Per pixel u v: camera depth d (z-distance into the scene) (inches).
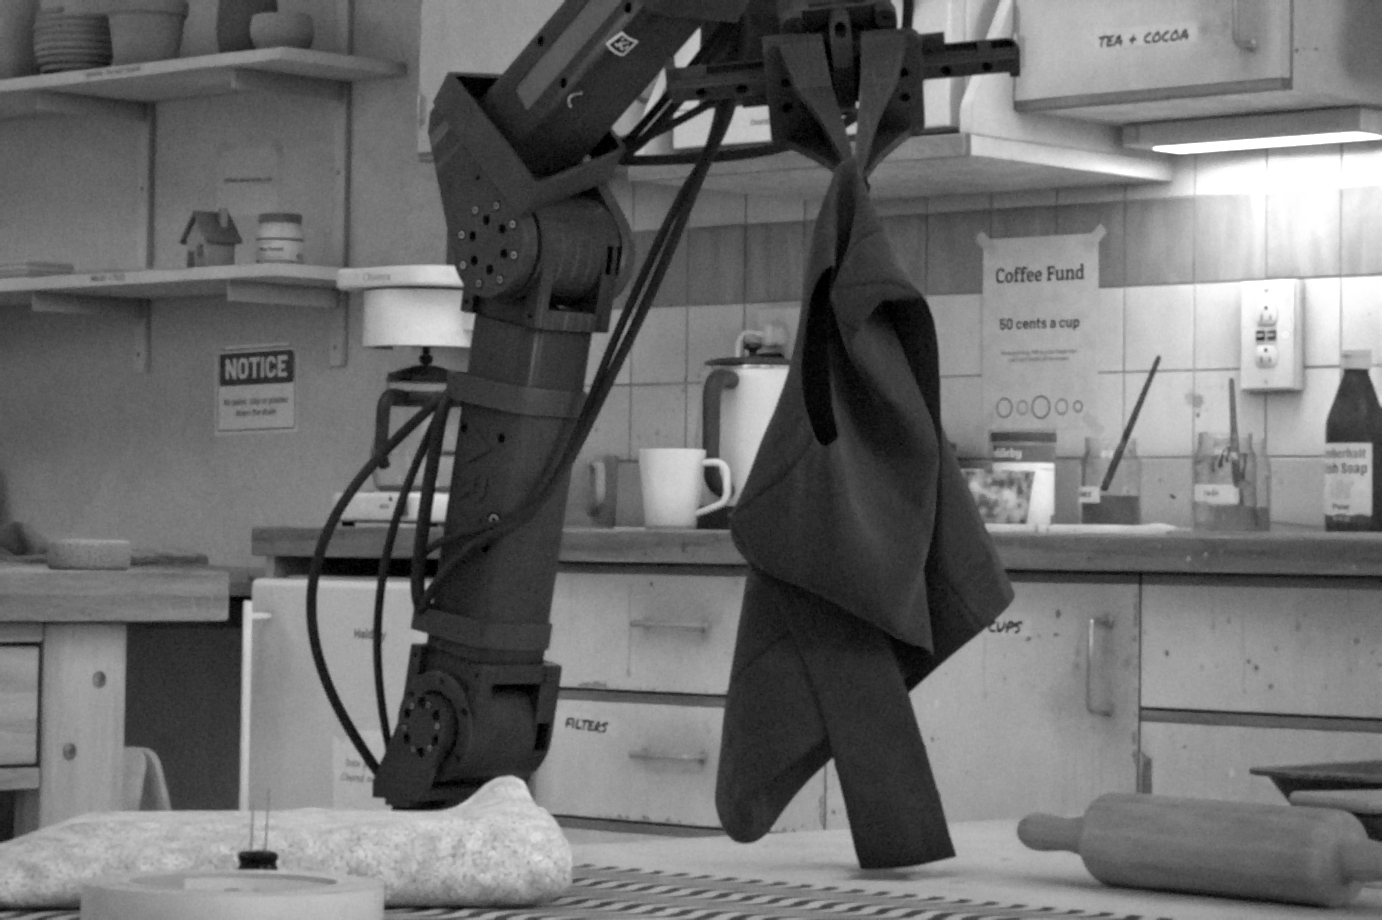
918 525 71.69
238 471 245.38
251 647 202.82
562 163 84.64
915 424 72.09
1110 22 183.51
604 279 84.15
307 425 241.08
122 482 253.31
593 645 190.41
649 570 188.05
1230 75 178.60
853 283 71.64
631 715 188.39
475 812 66.46
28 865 61.87
